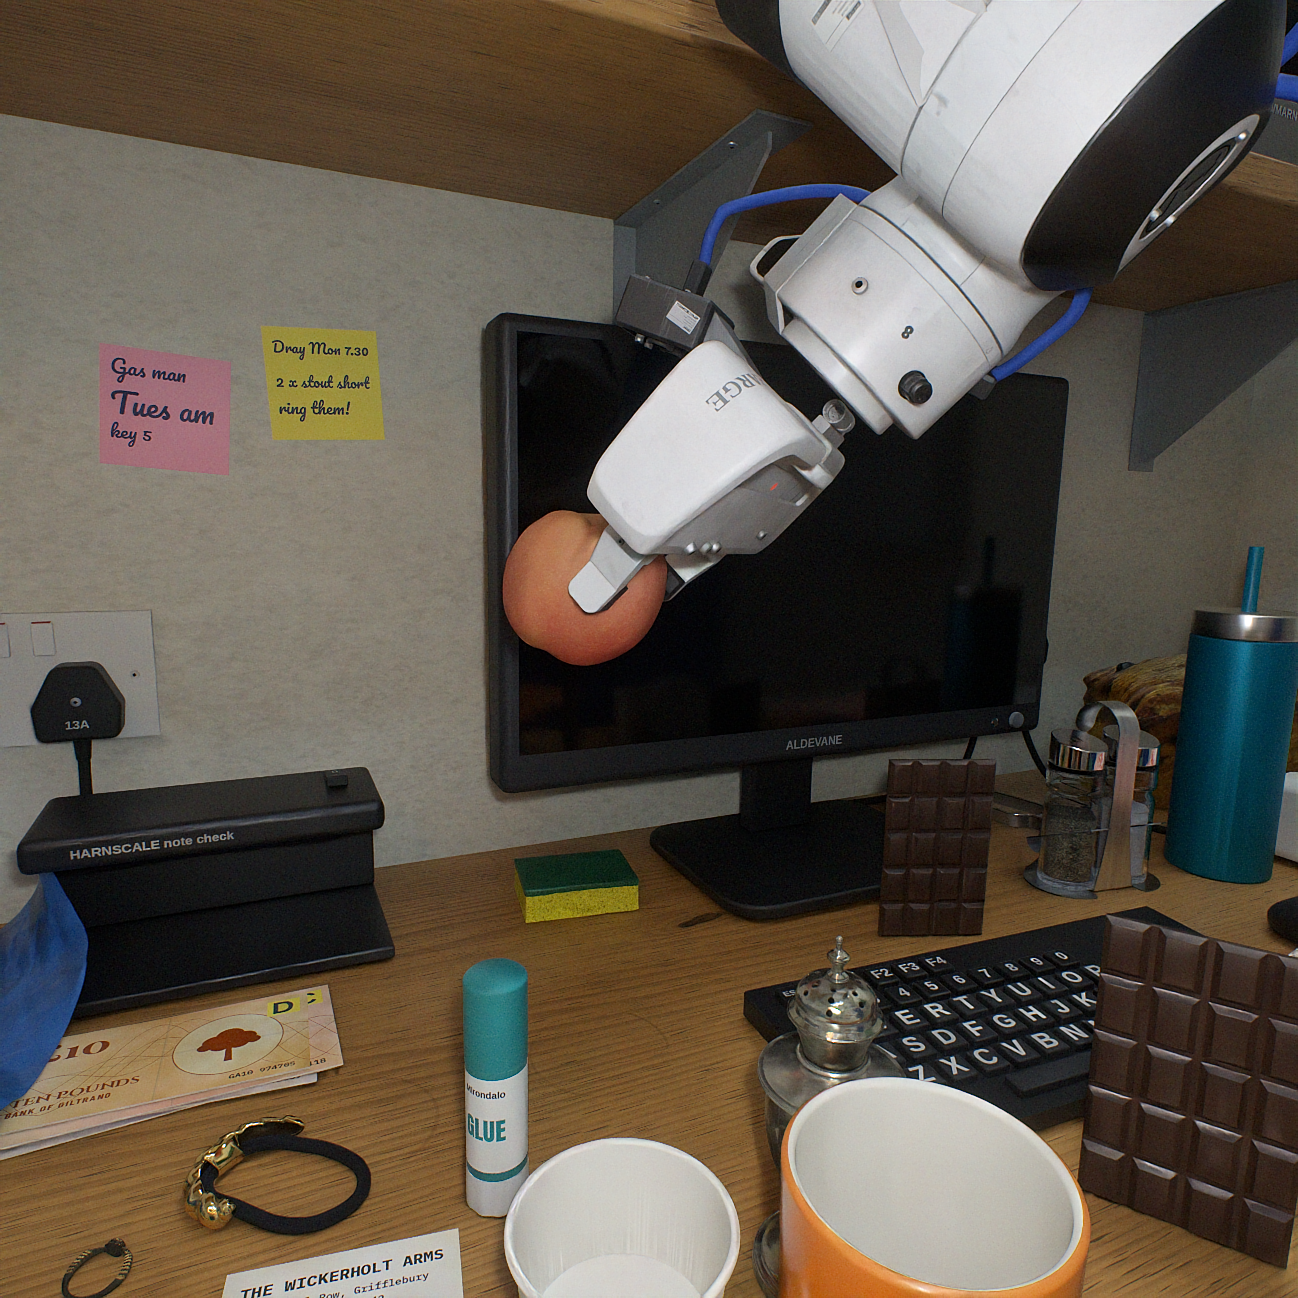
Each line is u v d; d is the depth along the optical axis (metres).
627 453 0.307
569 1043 0.442
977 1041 0.421
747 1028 0.458
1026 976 0.481
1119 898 0.625
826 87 0.273
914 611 0.687
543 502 0.545
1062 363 0.895
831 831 0.710
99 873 0.529
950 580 0.698
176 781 0.603
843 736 0.676
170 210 0.551
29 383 0.534
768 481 0.371
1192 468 1.006
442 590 0.661
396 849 0.676
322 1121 0.383
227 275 0.570
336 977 0.501
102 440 0.554
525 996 0.326
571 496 0.552
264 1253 0.314
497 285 0.644
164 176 0.547
